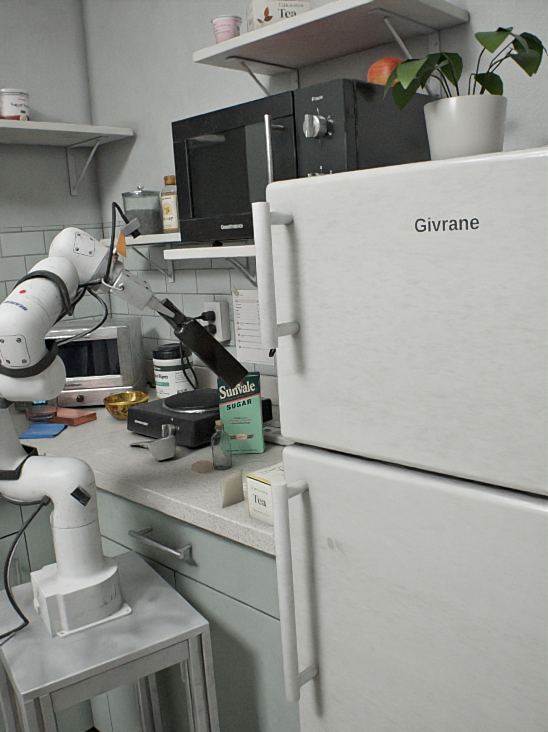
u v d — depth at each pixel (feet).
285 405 3.074
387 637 2.901
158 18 6.322
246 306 6.203
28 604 3.903
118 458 4.857
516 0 4.036
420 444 2.601
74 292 3.524
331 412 2.888
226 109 4.189
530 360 2.231
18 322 3.107
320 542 3.080
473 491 2.488
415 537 2.698
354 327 2.719
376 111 3.794
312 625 3.222
